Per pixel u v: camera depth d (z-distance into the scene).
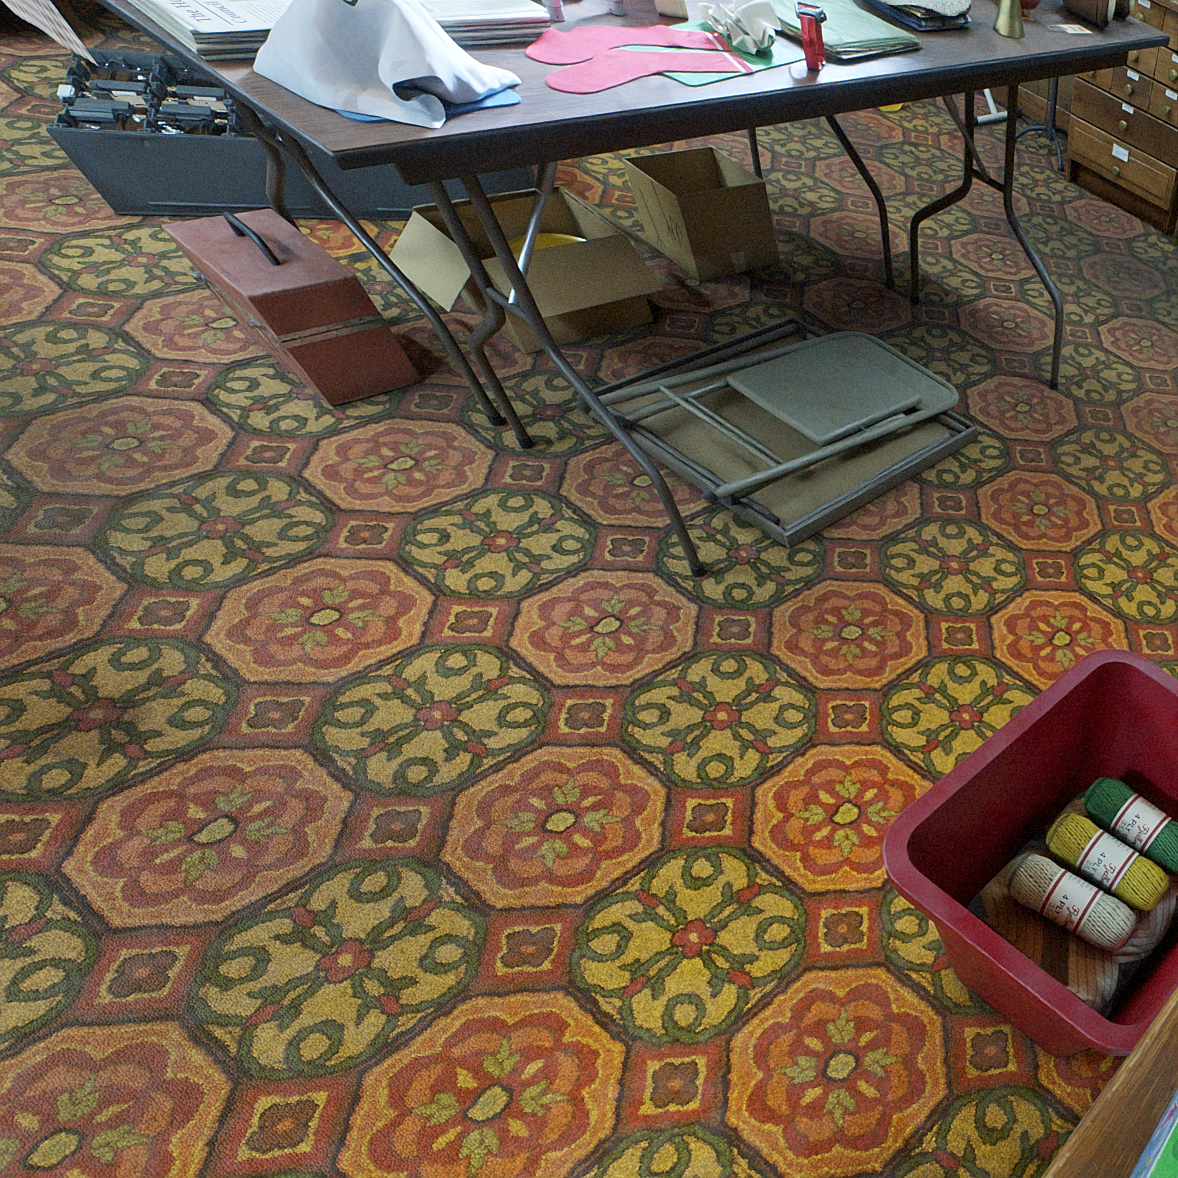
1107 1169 0.489
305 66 0.785
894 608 1.579
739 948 1.153
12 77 1.946
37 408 1.422
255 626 1.276
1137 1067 0.527
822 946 1.179
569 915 1.130
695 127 1.050
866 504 1.730
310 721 1.208
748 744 1.341
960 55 1.275
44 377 1.463
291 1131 0.933
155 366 1.532
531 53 0.960
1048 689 0.940
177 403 1.493
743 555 1.574
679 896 1.176
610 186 2.237
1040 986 0.738
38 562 1.260
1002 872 1.048
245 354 1.597
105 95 1.736
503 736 1.259
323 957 1.038
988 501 1.820
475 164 0.893
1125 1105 0.512
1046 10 1.512
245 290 1.382
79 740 1.125
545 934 1.109
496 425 1.628
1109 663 0.988
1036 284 2.436
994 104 3.191
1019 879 0.943
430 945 1.072
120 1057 0.938
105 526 1.320
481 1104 0.985
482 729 1.258
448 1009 1.034
